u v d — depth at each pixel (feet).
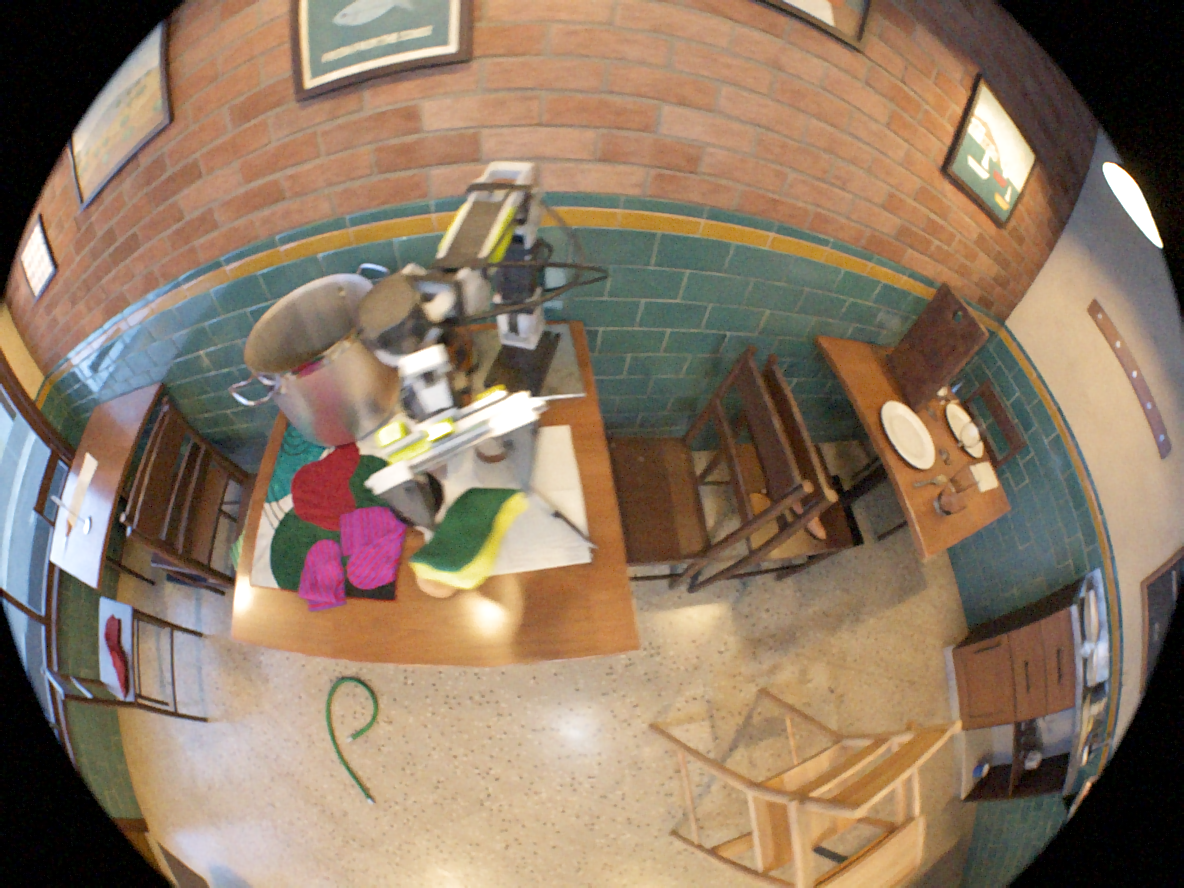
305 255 2.049
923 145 1.494
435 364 0.932
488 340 2.861
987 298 2.913
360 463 2.192
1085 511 1.792
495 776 2.950
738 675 3.809
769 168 2.008
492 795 2.807
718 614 4.233
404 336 0.992
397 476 1.091
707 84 1.485
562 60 1.334
